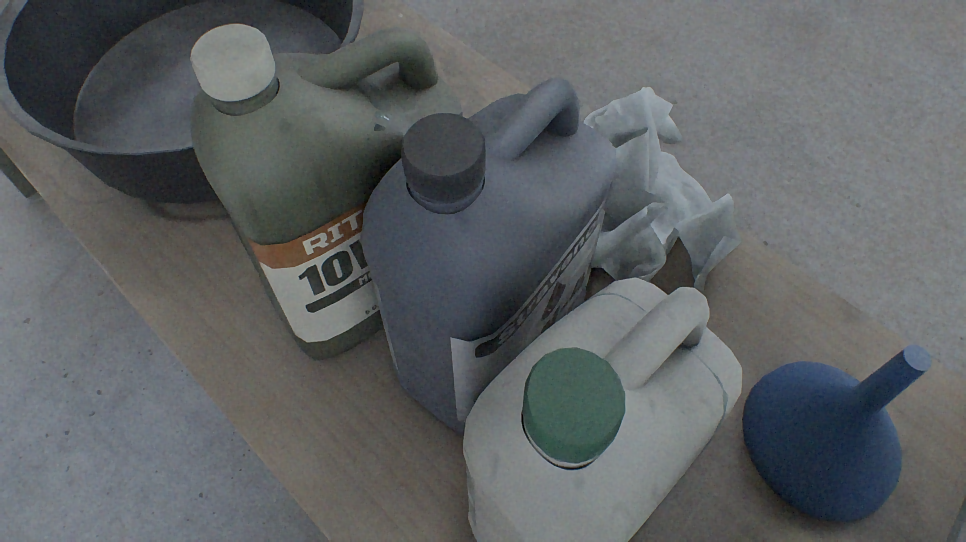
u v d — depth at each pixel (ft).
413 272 1.318
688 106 3.566
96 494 2.466
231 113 1.366
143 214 2.335
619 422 0.970
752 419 1.894
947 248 3.083
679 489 1.841
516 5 4.015
